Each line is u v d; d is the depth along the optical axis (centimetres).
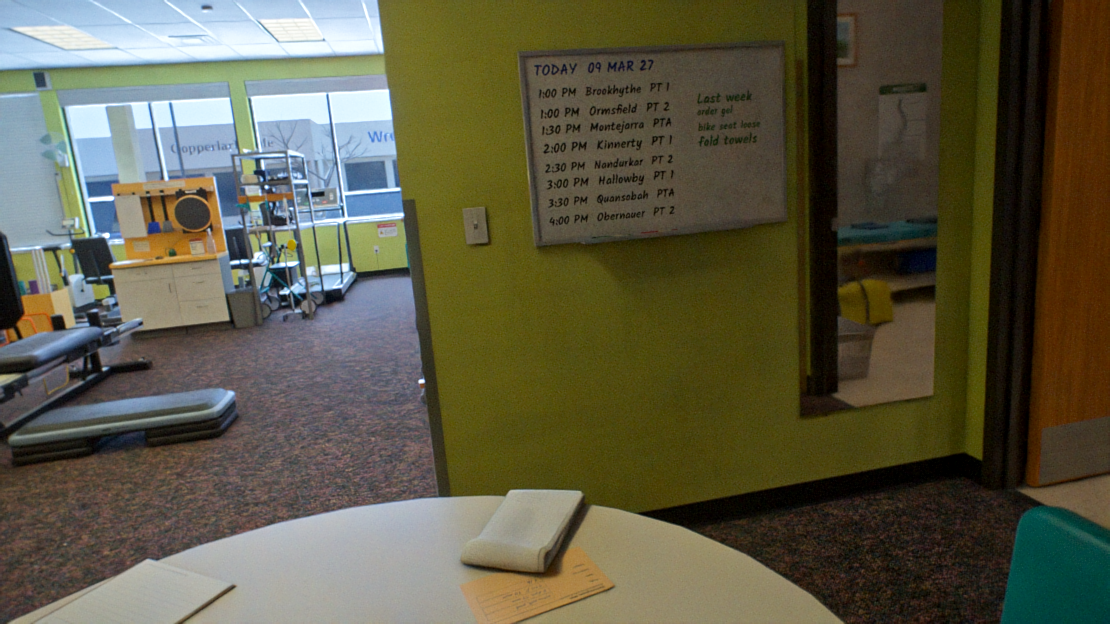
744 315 240.0
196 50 861.6
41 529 290.0
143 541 272.5
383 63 985.5
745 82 224.3
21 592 242.6
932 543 228.1
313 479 318.6
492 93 208.4
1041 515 95.2
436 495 292.2
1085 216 240.4
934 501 254.8
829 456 258.1
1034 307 266.8
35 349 434.3
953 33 238.7
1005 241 240.6
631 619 90.6
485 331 220.8
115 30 733.9
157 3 648.2
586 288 225.7
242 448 365.5
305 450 355.4
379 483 308.6
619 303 229.1
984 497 254.8
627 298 229.4
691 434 243.6
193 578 108.1
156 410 378.9
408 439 359.3
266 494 306.6
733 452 248.7
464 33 203.6
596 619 91.1
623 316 230.2
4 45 759.9
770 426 250.2
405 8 198.9
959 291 257.9
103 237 796.2
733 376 243.3
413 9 199.4
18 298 380.3
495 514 118.5
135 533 279.7
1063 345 248.2
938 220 250.5
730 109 224.7
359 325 671.5
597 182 219.3
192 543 267.7
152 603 102.3
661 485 244.6
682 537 109.5
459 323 218.5
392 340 594.3
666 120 220.7
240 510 292.8
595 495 239.5
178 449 371.6
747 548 233.8
